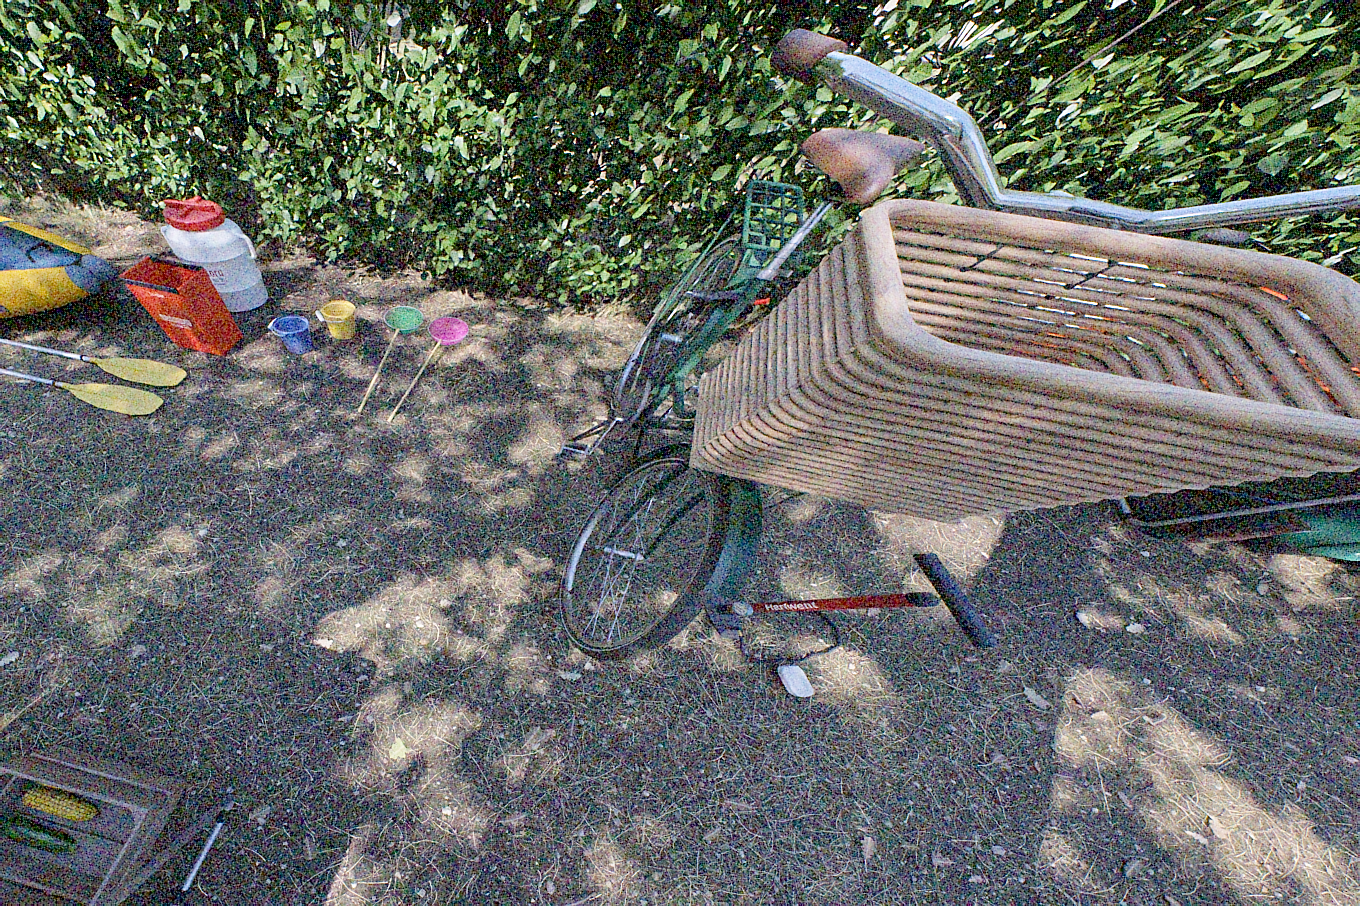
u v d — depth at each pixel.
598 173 1.581
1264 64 0.917
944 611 1.258
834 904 0.899
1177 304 0.357
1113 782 1.043
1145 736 1.098
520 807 0.966
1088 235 0.327
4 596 1.163
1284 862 0.973
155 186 1.732
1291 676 1.197
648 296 2.028
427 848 0.919
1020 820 0.989
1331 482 1.592
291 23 1.266
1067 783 1.038
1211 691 1.163
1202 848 0.980
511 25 1.063
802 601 0.952
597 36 1.212
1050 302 0.378
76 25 1.318
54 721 1.015
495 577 1.253
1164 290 0.350
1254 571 1.375
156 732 1.008
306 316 1.840
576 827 0.949
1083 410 0.269
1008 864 0.947
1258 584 1.348
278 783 0.967
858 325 0.300
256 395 1.588
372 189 1.606
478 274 1.815
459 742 1.027
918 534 1.392
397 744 1.016
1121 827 0.995
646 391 1.111
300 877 0.887
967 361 0.254
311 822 0.935
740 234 1.012
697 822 0.966
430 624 1.172
